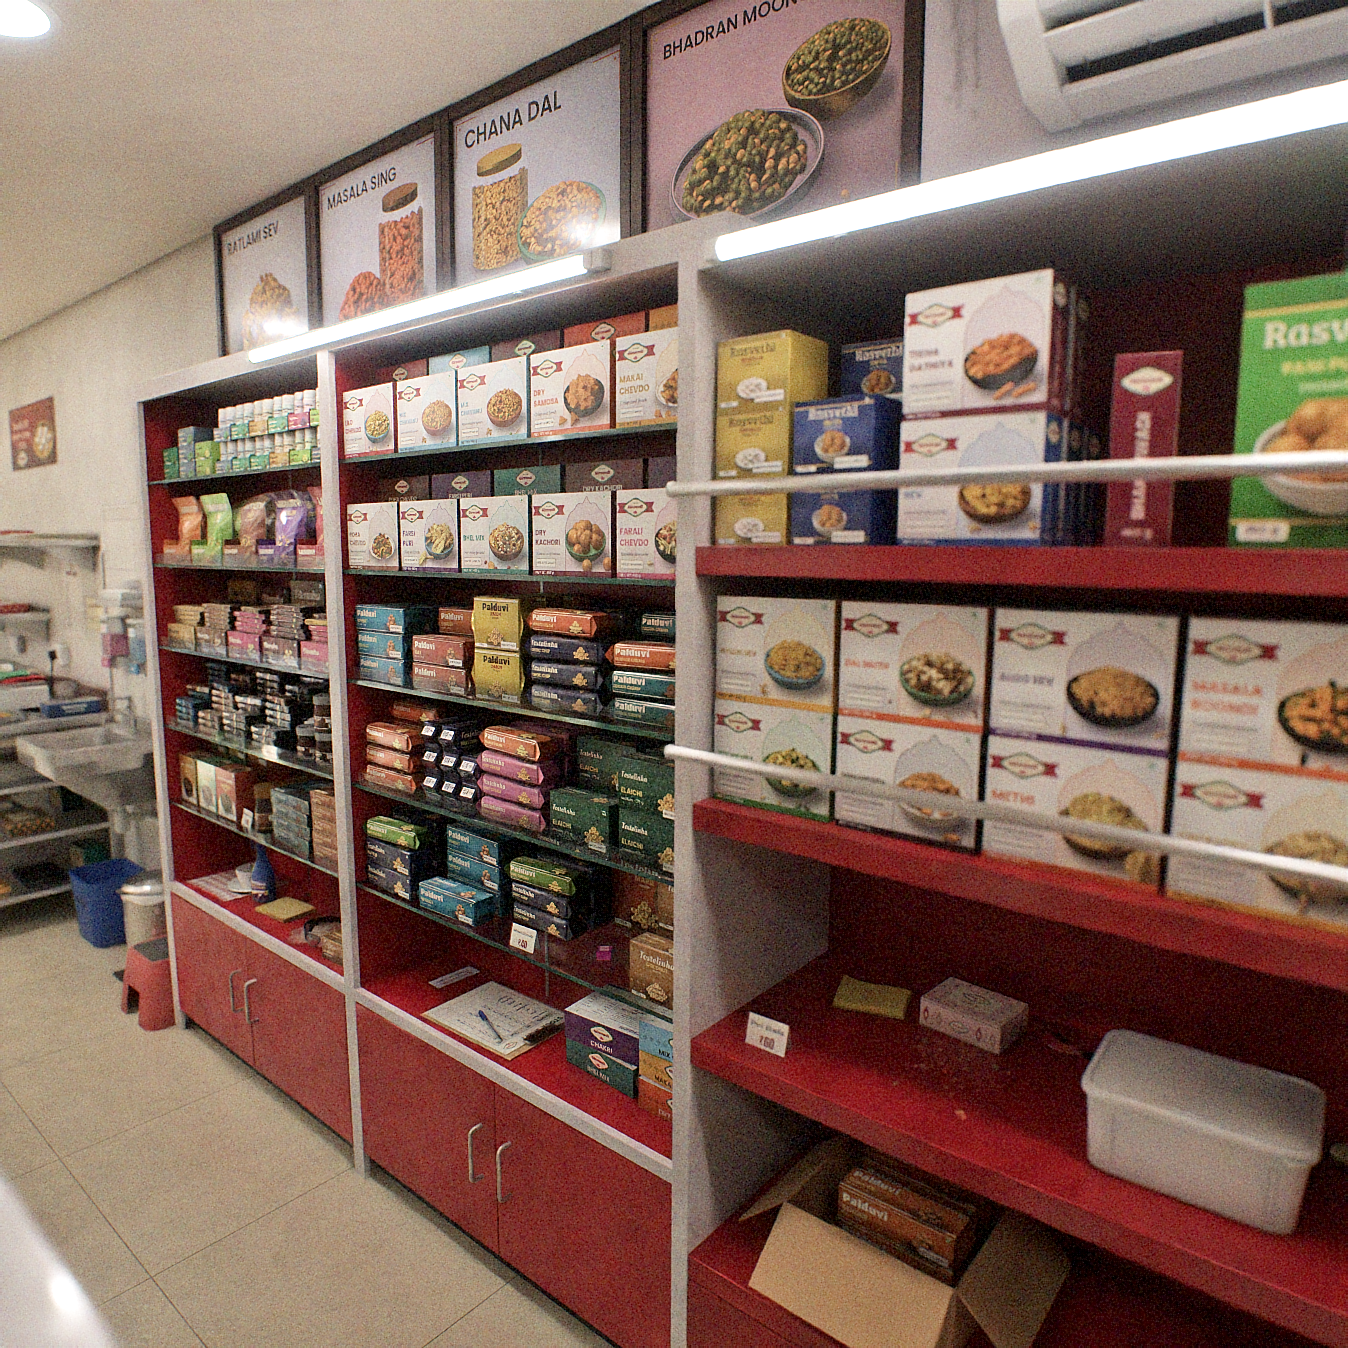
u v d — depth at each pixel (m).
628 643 1.581
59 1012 3.070
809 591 1.500
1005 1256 1.260
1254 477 0.864
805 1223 1.307
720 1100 1.433
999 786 1.052
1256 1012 1.227
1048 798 1.018
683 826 1.318
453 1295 1.919
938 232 1.050
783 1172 1.593
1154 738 0.942
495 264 2.053
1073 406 1.048
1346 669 0.831
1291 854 0.873
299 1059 2.438
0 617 4.138
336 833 2.296
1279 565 0.826
